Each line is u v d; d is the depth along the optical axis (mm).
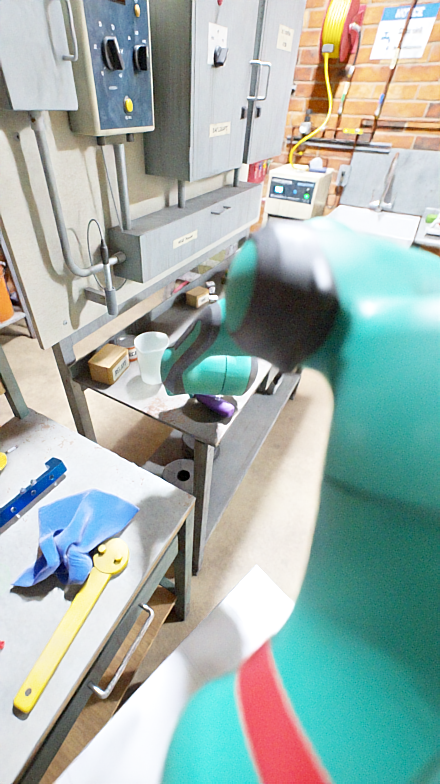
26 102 538
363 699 155
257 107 1042
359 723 154
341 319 208
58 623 573
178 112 803
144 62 692
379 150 2296
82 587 603
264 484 1724
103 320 1026
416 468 153
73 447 851
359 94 2214
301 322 213
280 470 1792
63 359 941
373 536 162
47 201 712
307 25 2166
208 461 884
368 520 165
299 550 1481
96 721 910
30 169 659
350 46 2119
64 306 851
